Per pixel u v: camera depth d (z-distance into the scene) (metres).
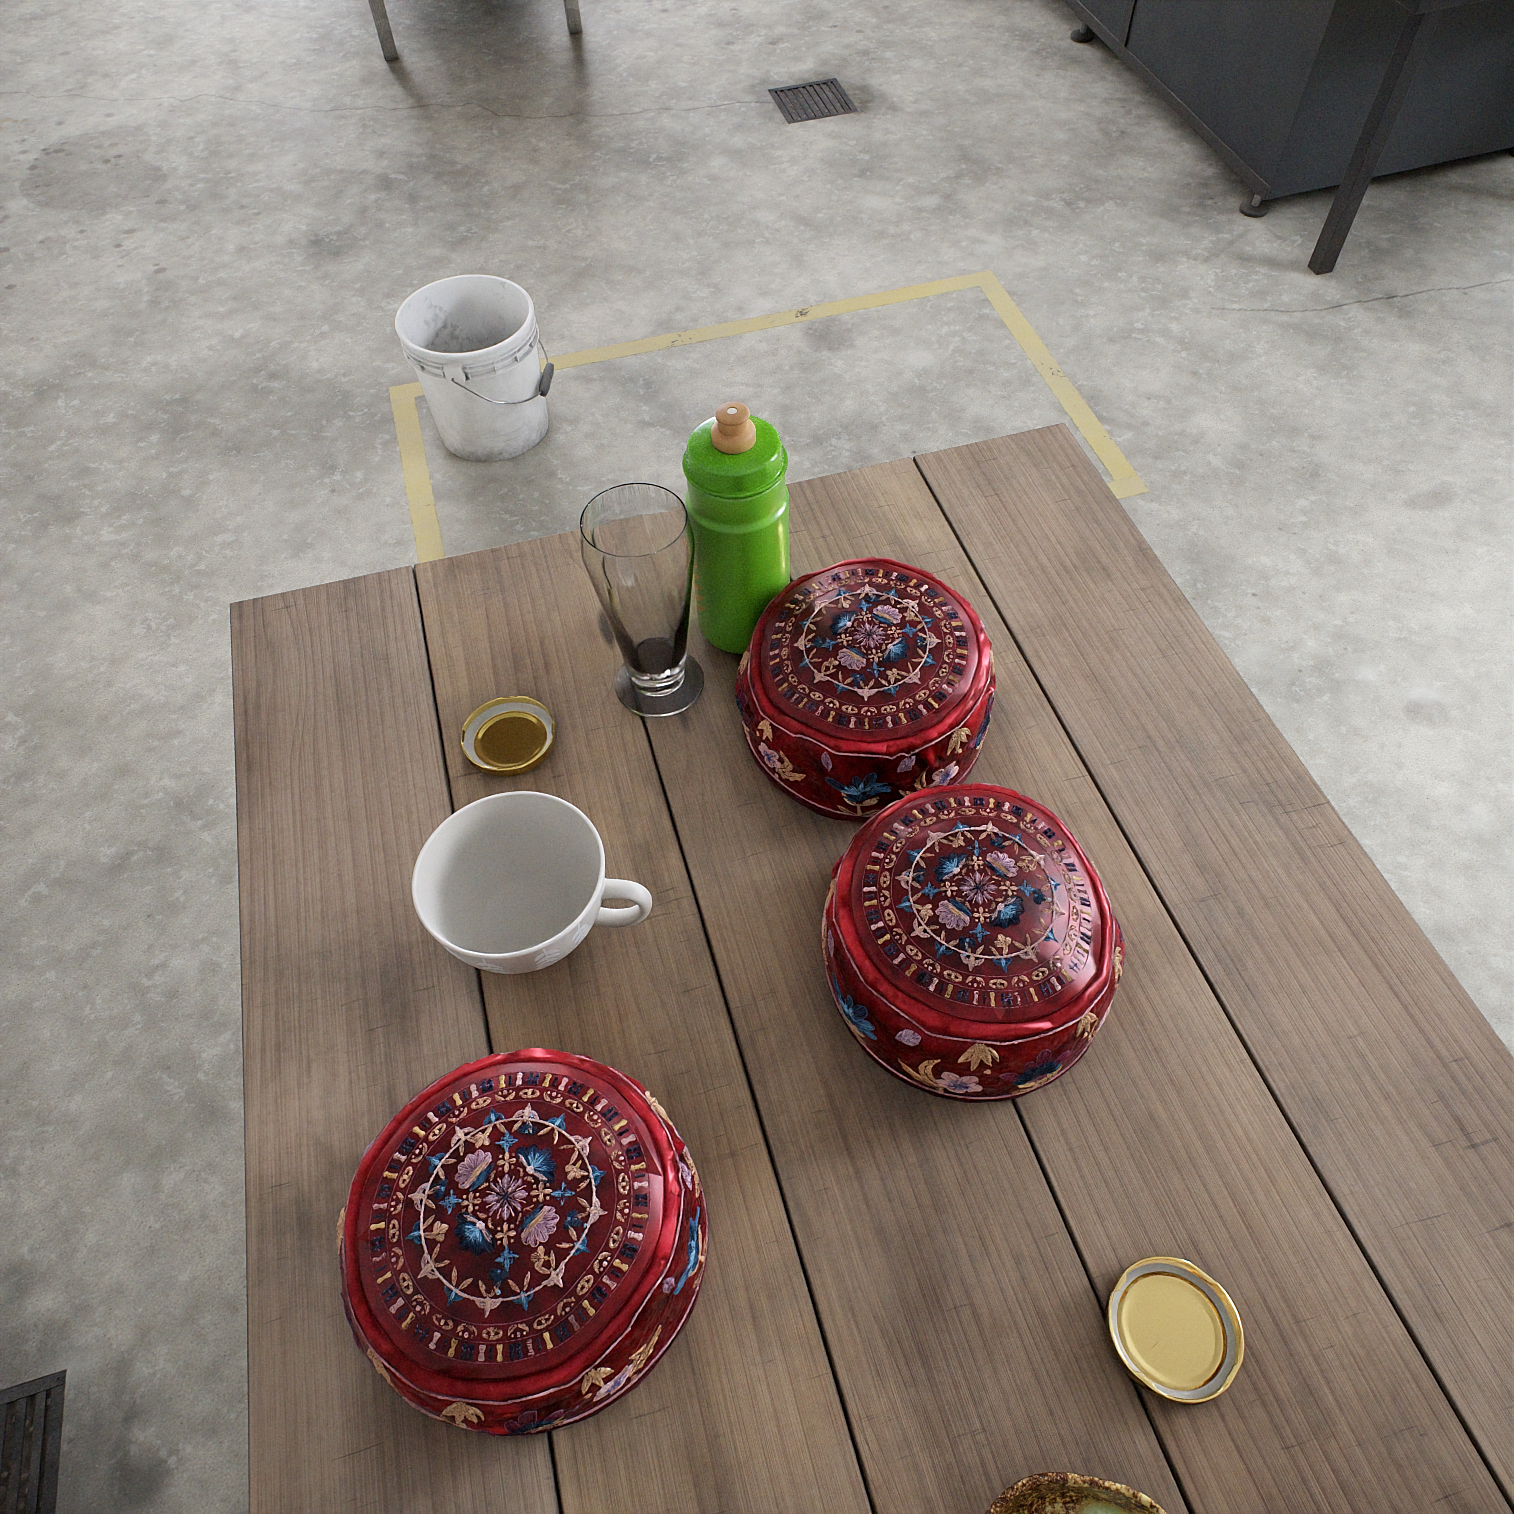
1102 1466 0.590
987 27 3.410
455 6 3.564
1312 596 2.086
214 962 1.713
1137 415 2.390
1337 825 0.805
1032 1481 0.548
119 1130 1.572
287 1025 0.736
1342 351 2.492
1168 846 0.798
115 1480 1.341
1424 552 2.142
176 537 2.241
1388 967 0.743
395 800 0.835
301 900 0.789
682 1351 0.623
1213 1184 0.667
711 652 0.910
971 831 0.705
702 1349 0.623
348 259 2.786
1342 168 2.709
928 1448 0.595
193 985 1.692
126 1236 1.493
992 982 0.650
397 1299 0.568
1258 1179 0.668
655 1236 0.580
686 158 3.028
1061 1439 0.597
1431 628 2.035
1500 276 2.629
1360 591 2.090
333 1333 0.633
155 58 3.391
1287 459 2.300
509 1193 0.583
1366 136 2.424
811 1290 0.640
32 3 3.600
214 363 2.558
